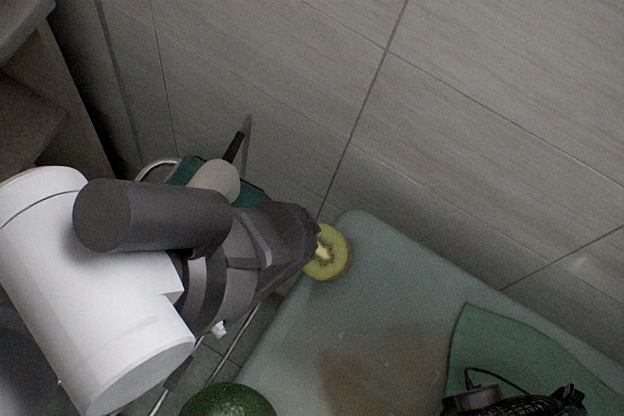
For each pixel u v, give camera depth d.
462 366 0.684
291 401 0.660
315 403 0.661
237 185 0.645
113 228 0.314
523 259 0.756
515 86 0.517
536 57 0.479
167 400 1.468
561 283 0.755
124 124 1.131
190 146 1.043
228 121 0.879
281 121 0.793
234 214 0.480
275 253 0.477
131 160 1.300
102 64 0.950
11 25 0.708
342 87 0.655
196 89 0.847
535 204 0.645
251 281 0.446
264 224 0.494
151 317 0.330
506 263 0.788
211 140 0.972
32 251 0.333
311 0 0.564
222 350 1.511
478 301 0.708
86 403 0.319
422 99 0.599
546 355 0.696
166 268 0.369
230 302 0.427
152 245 0.338
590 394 0.689
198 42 0.737
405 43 0.545
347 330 0.686
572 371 0.693
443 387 0.678
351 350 0.680
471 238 0.782
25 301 0.334
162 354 0.329
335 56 0.616
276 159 0.900
